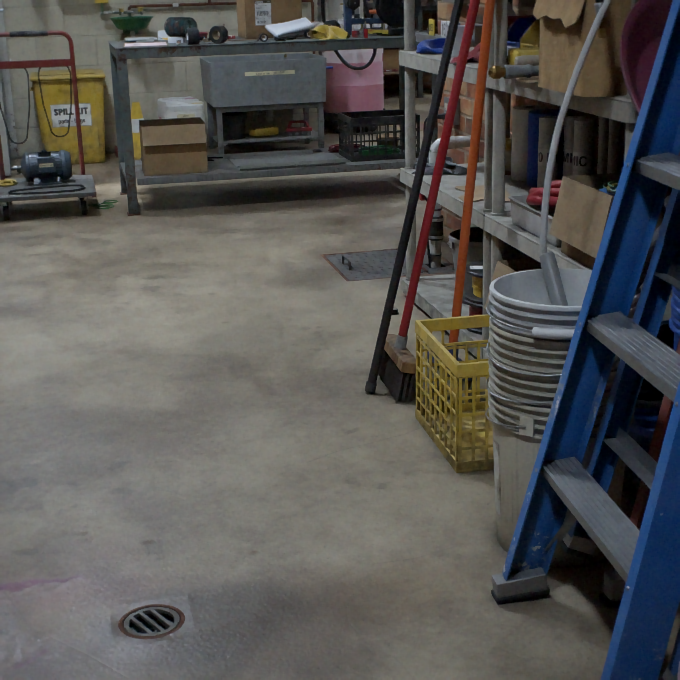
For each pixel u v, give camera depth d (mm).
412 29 4251
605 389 2381
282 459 3093
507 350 2415
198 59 8373
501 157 3500
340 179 7125
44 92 7740
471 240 4300
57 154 6420
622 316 2178
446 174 4272
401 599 2396
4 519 2793
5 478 3021
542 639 2241
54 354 3993
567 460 2295
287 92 7967
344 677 2138
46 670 2184
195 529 2718
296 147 8435
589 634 2254
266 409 3446
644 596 1840
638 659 1866
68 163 6423
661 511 1810
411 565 2530
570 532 2355
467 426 3259
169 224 5989
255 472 3017
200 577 2503
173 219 6107
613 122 3557
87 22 8127
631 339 2058
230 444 3199
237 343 4059
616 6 2643
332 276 4903
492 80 3421
